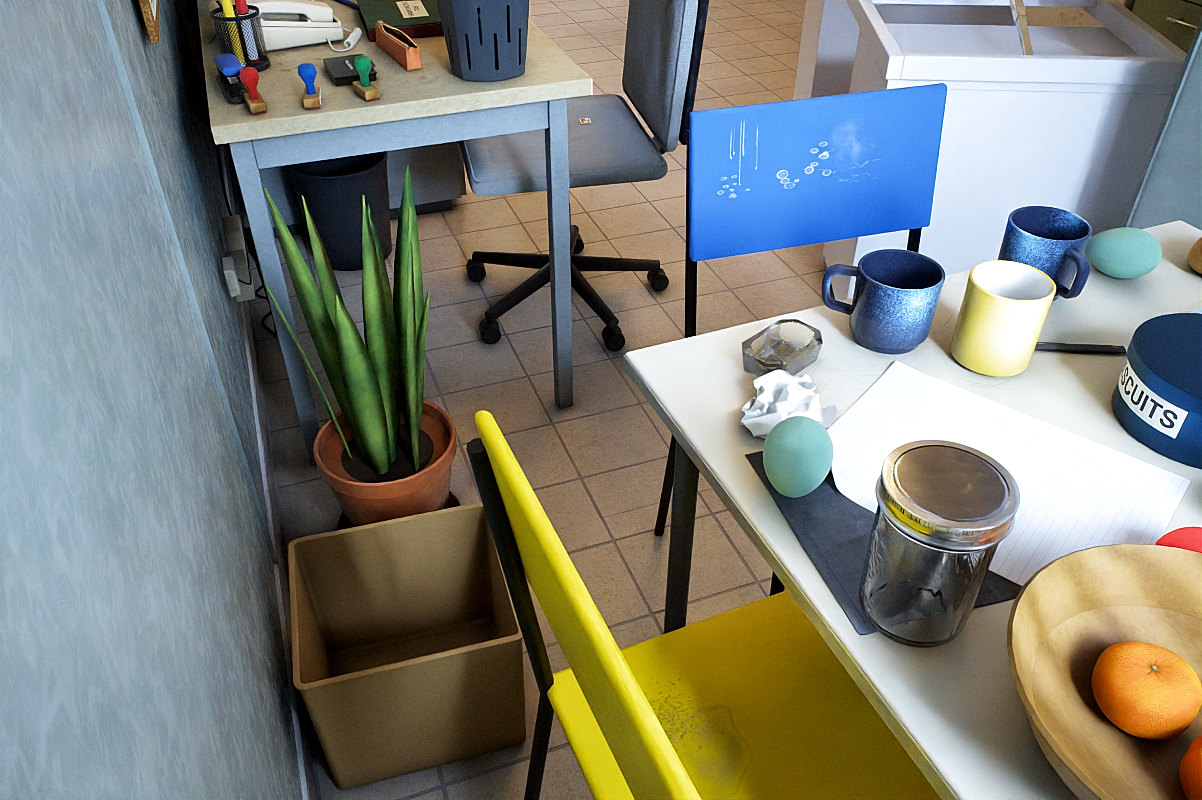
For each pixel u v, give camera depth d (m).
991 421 0.884
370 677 1.231
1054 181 2.017
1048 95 1.906
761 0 4.710
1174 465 0.836
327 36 1.789
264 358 2.252
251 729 0.957
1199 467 0.829
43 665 0.418
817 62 2.838
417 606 1.558
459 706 1.327
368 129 1.583
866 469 0.830
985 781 0.598
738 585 1.686
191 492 0.920
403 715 1.303
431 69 1.682
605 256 2.642
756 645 1.032
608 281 2.533
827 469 0.782
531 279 2.334
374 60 1.722
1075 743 0.602
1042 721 0.547
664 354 0.974
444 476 1.651
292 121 1.507
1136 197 1.821
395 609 1.547
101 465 0.598
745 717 0.961
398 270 1.535
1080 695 0.634
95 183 0.791
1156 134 1.750
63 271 0.614
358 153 1.601
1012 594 0.718
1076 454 0.847
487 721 1.369
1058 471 0.829
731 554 1.746
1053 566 0.641
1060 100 1.911
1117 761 0.600
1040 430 0.874
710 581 1.694
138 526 0.662
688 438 0.872
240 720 0.903
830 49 2.812
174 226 1.279
